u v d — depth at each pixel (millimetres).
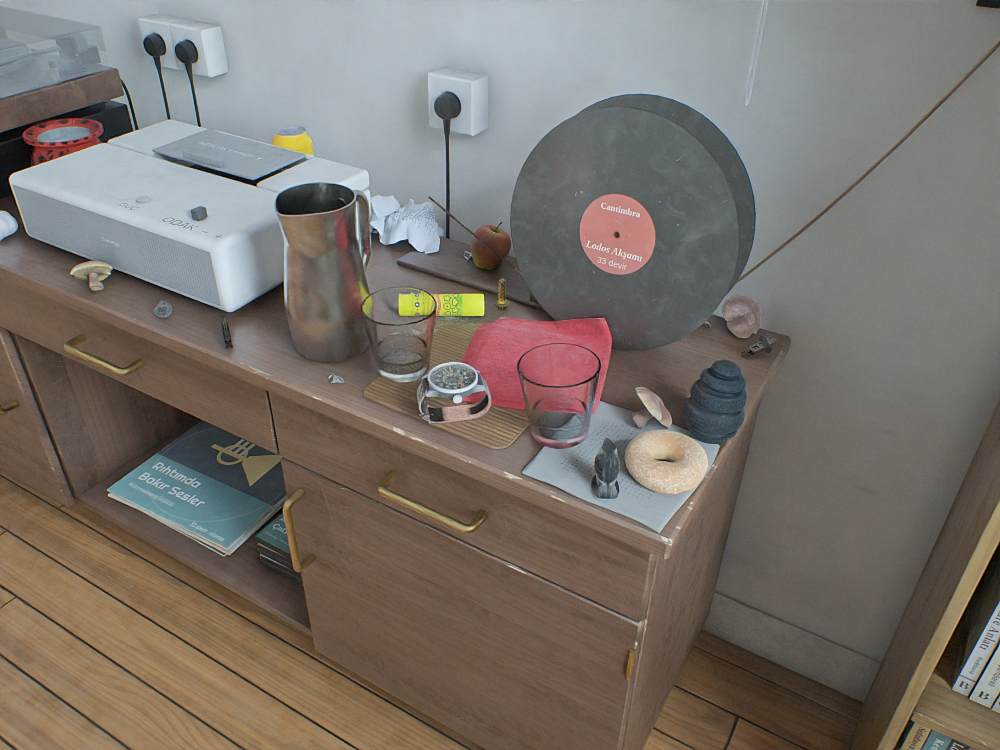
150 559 1718
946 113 963
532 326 1114
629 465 866
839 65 996
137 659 1521
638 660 979
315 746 1389
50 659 1518
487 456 902
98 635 1563
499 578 1009
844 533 1323
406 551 1086
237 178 1295
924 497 1219
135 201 1157
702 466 860
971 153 969
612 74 1148
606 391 1003
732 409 884
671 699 1472
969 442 1142
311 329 1009
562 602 968
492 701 1160
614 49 1129
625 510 834
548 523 912
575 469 883
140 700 1453
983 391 1098
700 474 856
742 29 1032
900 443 1196
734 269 957
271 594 1450
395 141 1403
